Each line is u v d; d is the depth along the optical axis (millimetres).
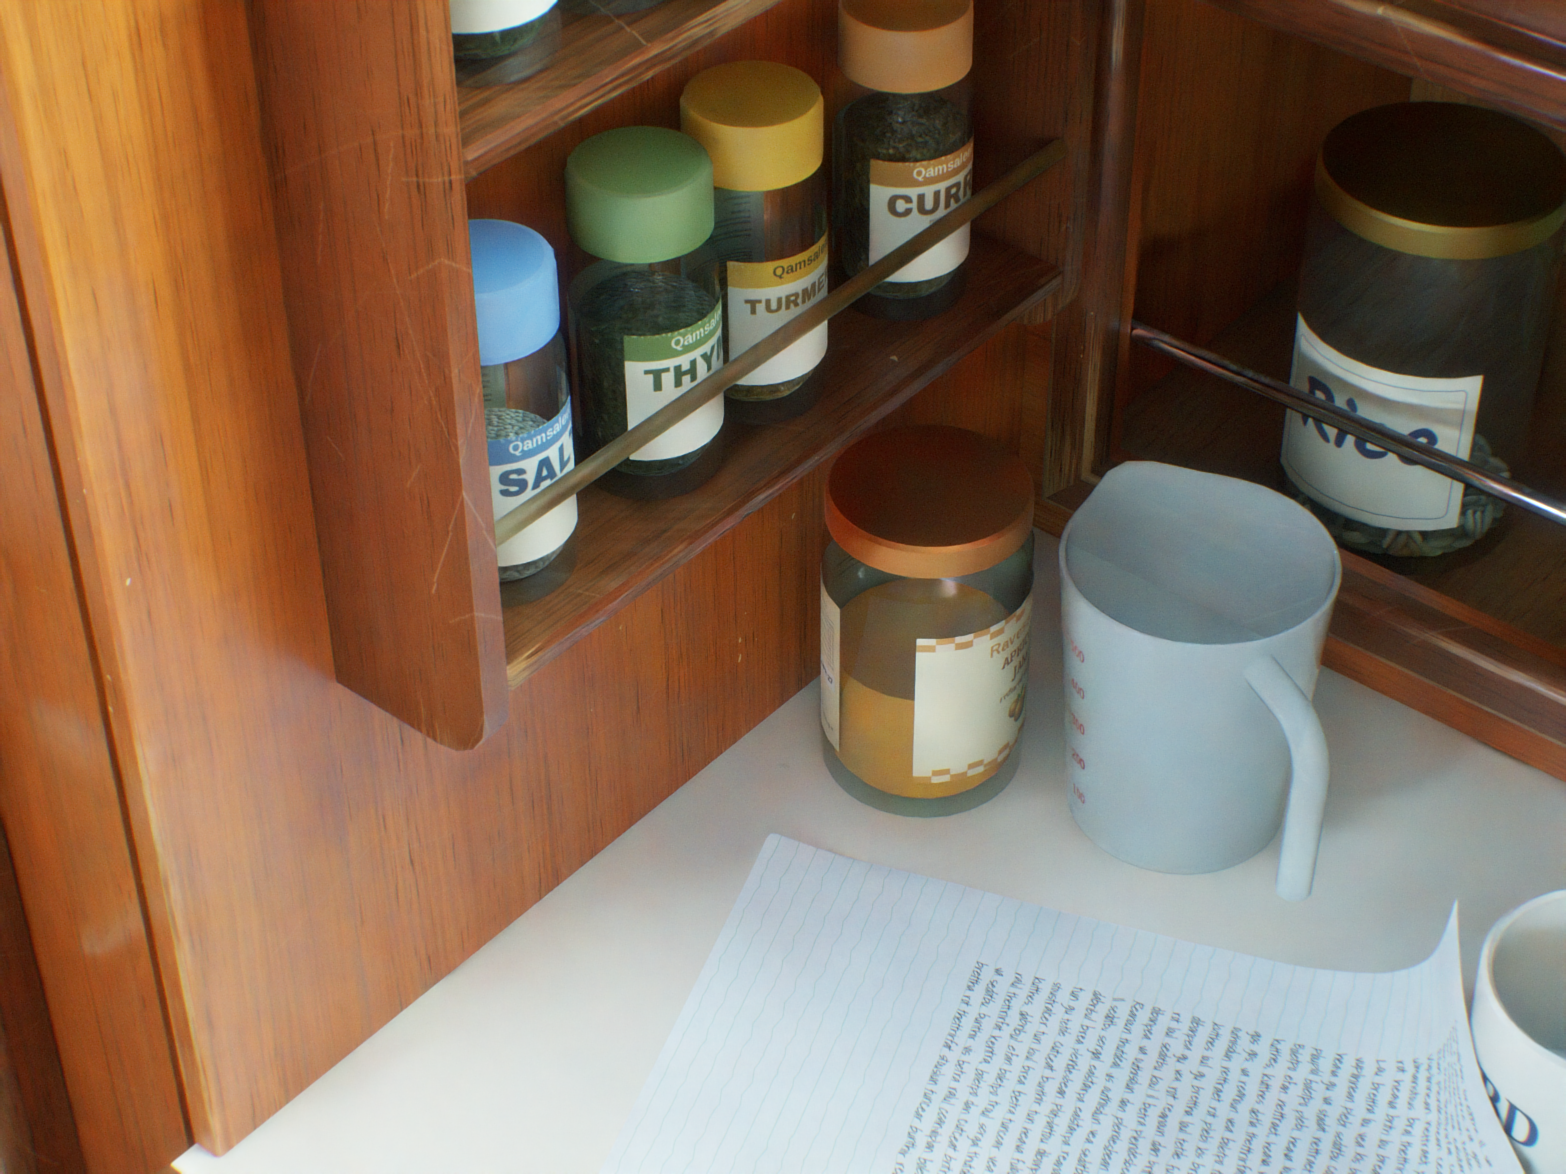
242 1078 872
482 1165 878
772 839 985
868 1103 896
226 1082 866
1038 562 1108
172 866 806
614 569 823
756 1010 927
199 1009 842
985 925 956
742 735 1027
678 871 977
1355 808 1000
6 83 652
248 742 811
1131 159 998
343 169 705
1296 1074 904
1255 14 917
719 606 980
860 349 909
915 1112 893
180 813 800
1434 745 1025
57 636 800
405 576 778
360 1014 908
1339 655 1050
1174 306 1164
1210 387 1176
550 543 801
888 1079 904
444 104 675
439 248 695
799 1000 930
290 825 841
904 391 896
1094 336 1035
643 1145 883
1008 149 938
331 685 830
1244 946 948
